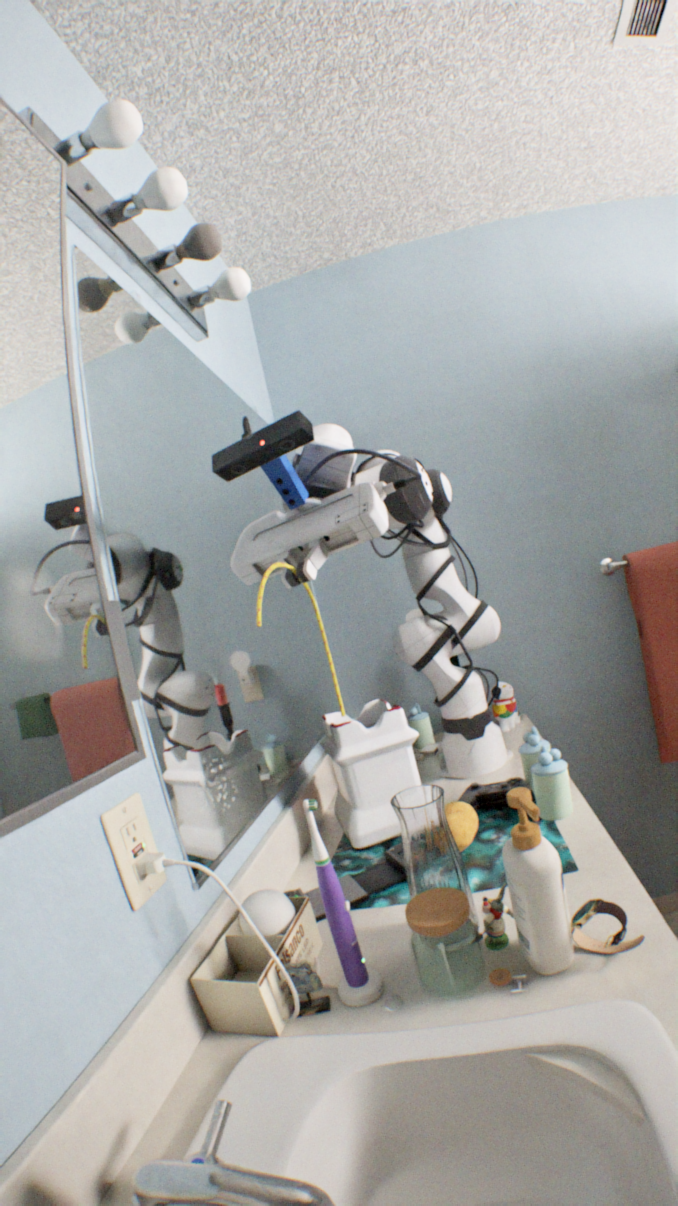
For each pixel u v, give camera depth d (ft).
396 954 1.790
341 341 5.126
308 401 5.187
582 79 2.873
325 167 3.689
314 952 1.864
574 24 2.302
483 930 1.809
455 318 4.919
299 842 2.908
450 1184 0.967
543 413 4.778
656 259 4.524
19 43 1.442
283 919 1.792
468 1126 1.107
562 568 4.759
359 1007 1.516
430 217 4.628
